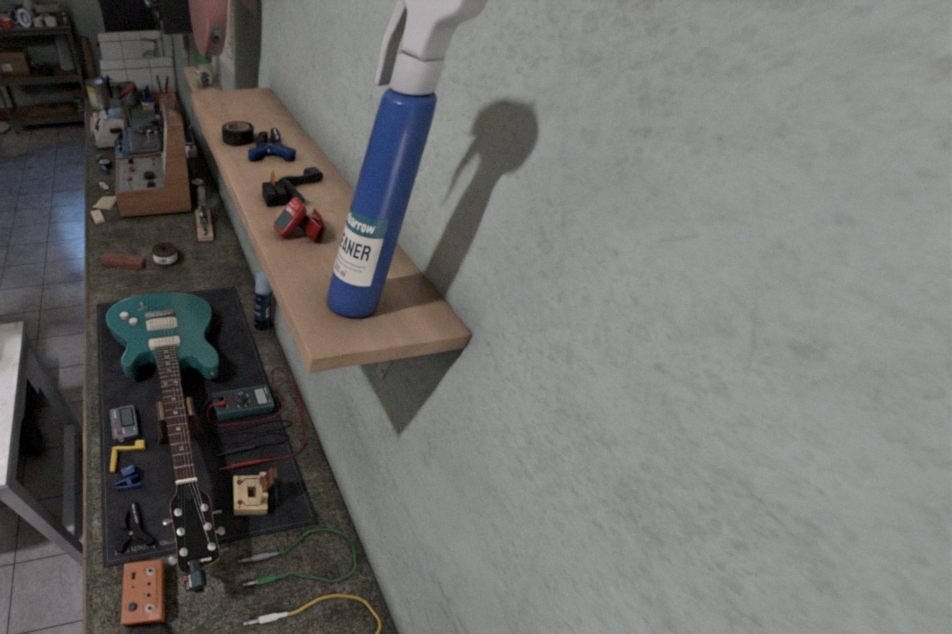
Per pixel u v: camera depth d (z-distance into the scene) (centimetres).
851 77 16.8
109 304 123.8
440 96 39.0
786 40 18.2
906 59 15.5
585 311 29.2
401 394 55.9
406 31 25.6
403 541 63.2
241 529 81.9
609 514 30.2
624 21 23.9
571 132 27.9
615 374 27.9
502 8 31.2
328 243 50.0
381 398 61.8
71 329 240.8
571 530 33.6
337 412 80.9
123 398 102.0
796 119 18.3
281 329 110.8
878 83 16.2
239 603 74.0
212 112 76.4
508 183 33.5
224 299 125.2
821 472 19.5
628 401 27.4
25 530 168.1
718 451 23.2
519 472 37.9
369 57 49.1
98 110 222.5
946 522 16.5
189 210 155.6
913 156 15.7
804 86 18.0
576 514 32.8
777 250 19.6
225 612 73.1
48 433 196.8
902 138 15.9
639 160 24.4
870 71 16.3
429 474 52.7
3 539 165.8
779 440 20.7
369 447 69.1
